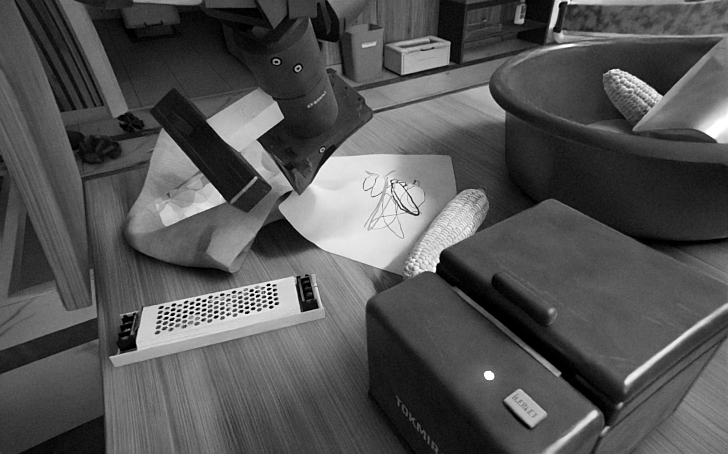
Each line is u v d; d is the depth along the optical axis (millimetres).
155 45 4185
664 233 499
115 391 390
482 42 3867
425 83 3174
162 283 496
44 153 403
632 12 1331
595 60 708
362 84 3206
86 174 2245
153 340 408
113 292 488
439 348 265
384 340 290
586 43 696
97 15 5012
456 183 646
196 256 494
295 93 355
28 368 1327
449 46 3347
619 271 296
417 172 674
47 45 2510
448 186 638
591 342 251
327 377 391
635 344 249
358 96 428
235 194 337
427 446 294
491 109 860
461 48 3394
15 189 2142
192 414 369
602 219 516
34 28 2458
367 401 371
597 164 478
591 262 304
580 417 229
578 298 277
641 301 274
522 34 3930
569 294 280
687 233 495
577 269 298
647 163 449
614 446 279
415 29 3495
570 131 459
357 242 540
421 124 817
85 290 458
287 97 359
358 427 354
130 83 3341
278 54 318
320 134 410
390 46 3297
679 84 582
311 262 515
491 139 756
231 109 369
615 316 265
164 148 595
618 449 293
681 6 1277
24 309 1515
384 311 290
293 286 454
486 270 300
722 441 344
